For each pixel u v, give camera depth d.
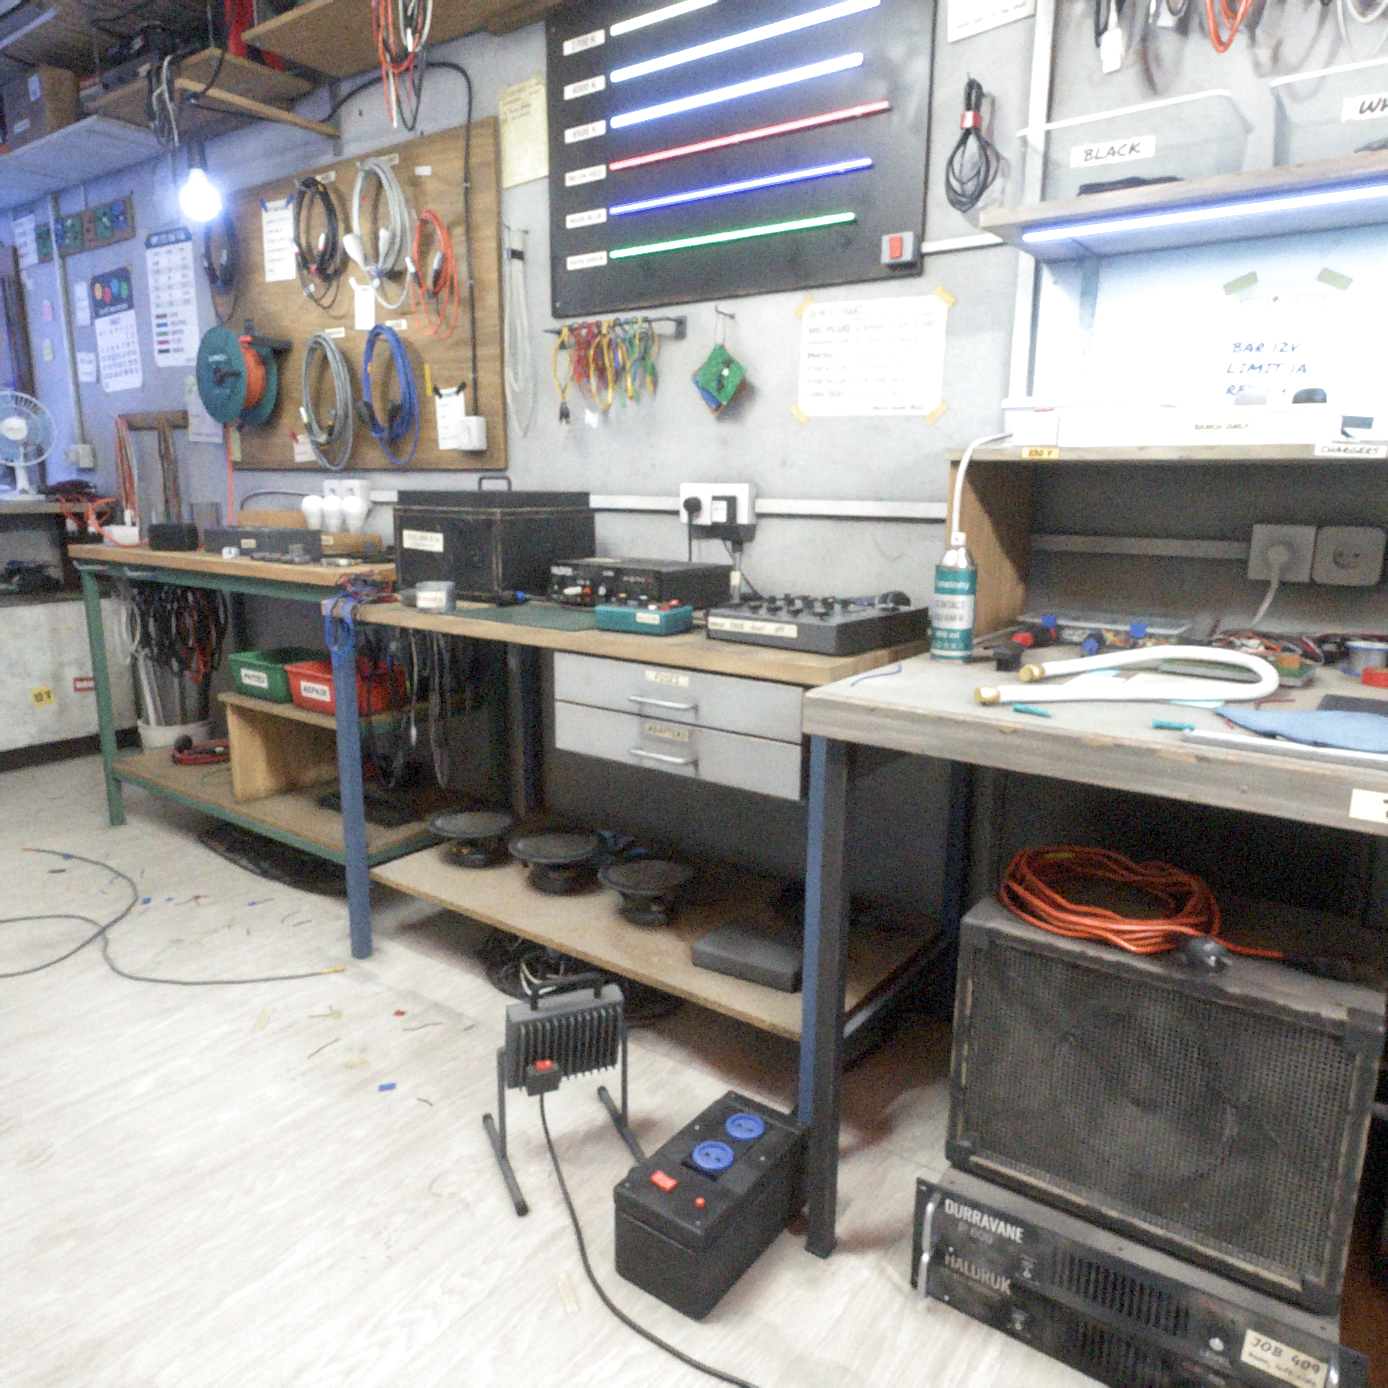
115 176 3.400
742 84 1.957
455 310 2.465
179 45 2.594
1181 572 1.648
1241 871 1.395
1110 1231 1.189
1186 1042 1.099
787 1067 1.839
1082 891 1.307
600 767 2.503
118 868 2.740
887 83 1.790
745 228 2.004
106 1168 1.554
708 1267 1.267
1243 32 1.481
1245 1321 1.079
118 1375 1.197
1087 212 1.373
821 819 1.451
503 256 2.418
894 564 1.947
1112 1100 1.157
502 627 1.764
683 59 2.016
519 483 2.509
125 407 3.614
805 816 2.164
